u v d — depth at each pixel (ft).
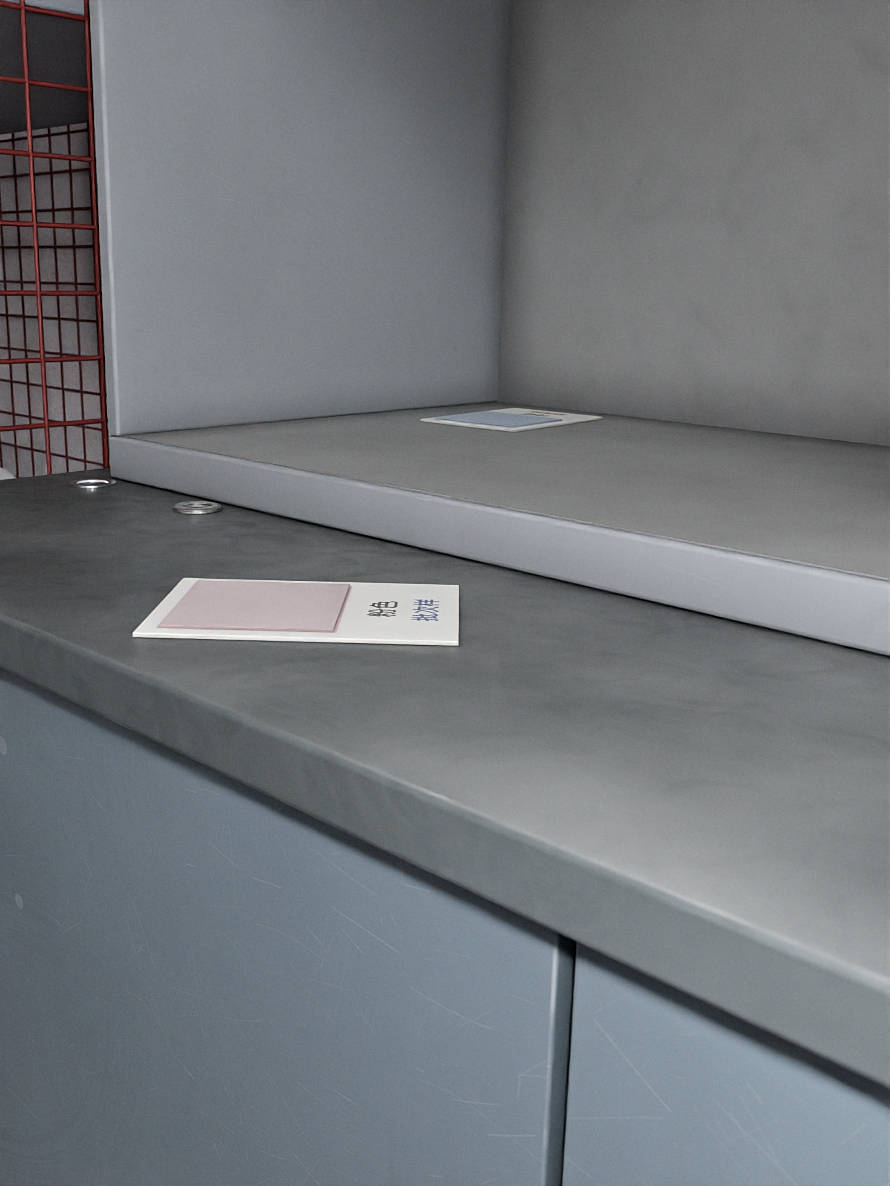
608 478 2.251
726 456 2.579
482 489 2.101
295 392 3.033
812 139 2.816
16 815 1.934
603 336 3.320
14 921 2.013
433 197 3.258
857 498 2.101
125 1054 1.819
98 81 2.495
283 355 2.982
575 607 1.741
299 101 2.866
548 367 3.469
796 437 2.937
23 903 1.976
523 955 1.188
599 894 0.976
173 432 2.760
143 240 2.630
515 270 3.489
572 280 3.358
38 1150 2.120
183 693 1.355
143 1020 1.759
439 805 1.091
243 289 2.853
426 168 3.217
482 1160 1.286
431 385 3.395
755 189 2.937
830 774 1.163
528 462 2.426
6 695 1.882
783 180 2.883
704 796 1.107
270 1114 1.564
